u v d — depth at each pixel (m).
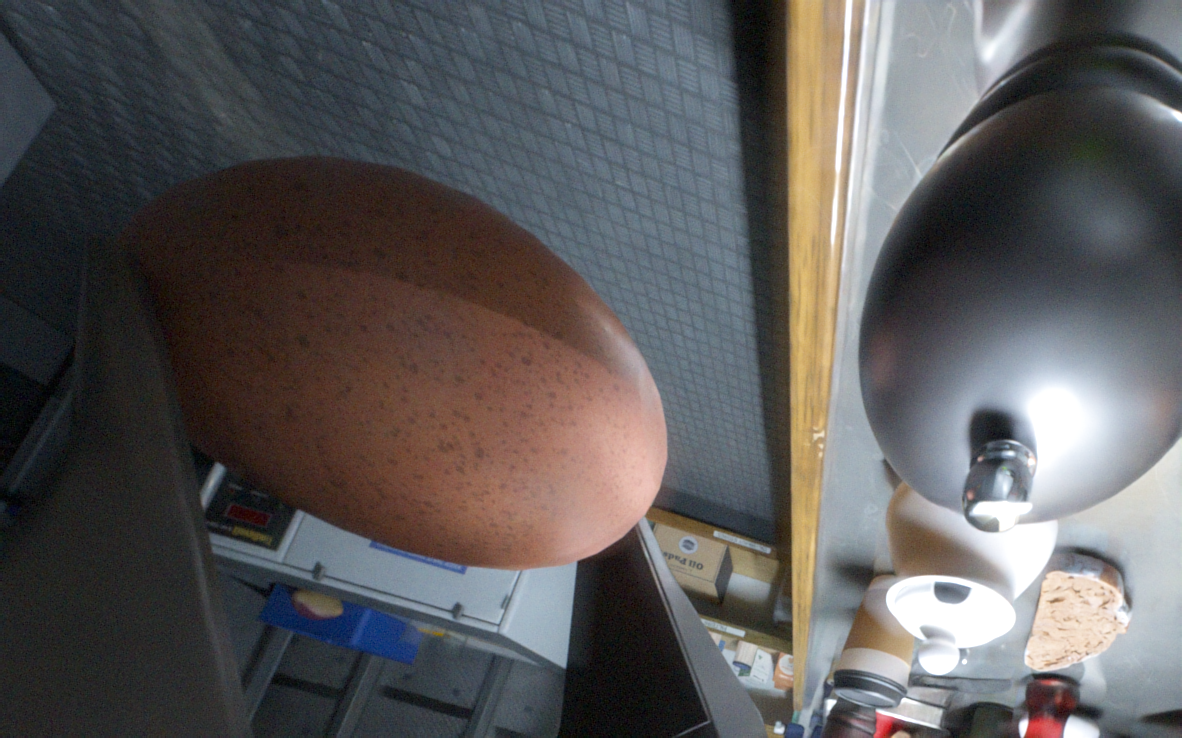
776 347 1.192
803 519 0.302
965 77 0.126
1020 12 0.072
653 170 0.899
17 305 1.842
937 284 0.056
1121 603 0.317
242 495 1.452
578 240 1.061
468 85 0.846
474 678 2.064
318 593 1.539
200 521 0.055
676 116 0.815
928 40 0.122
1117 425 0.063
